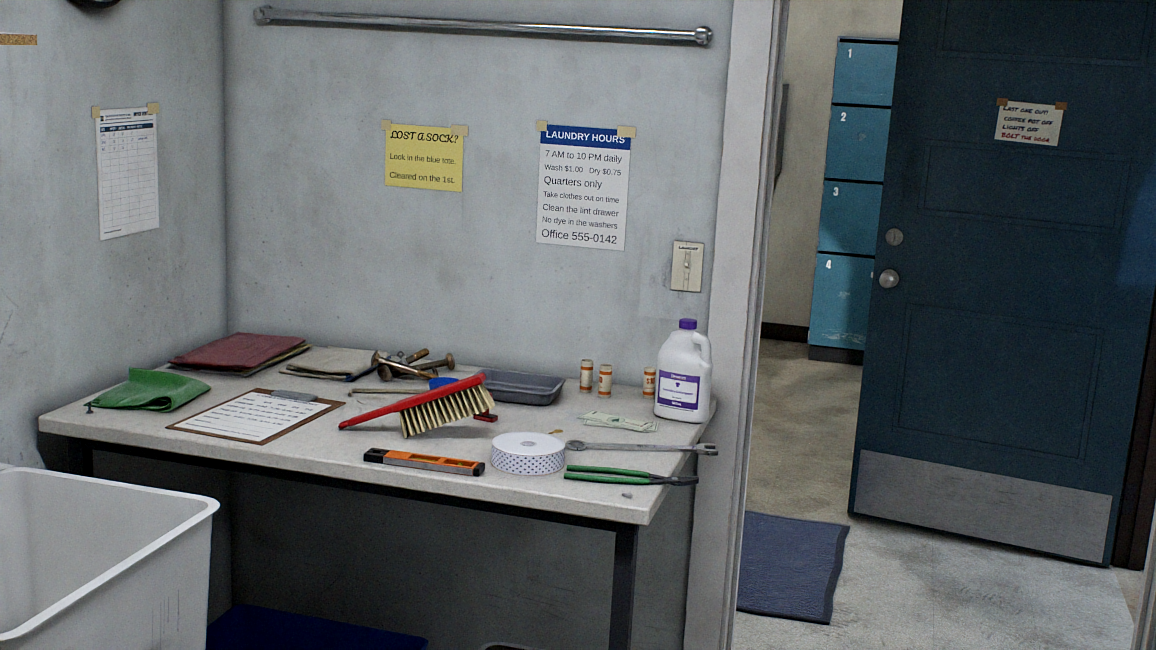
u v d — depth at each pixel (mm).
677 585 2990
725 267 2780
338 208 3029
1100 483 4179
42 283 2479
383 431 2486
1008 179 4124
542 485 2233
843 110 6487
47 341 2513
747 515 4532
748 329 2807
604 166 2819
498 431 2523
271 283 3125
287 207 3067
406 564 3189
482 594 3145
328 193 3028
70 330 2580
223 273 3139
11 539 2296
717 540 2923
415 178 2954
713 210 2773
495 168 2895
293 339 3048
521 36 2811
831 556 4203
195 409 2563
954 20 4104
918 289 4322
